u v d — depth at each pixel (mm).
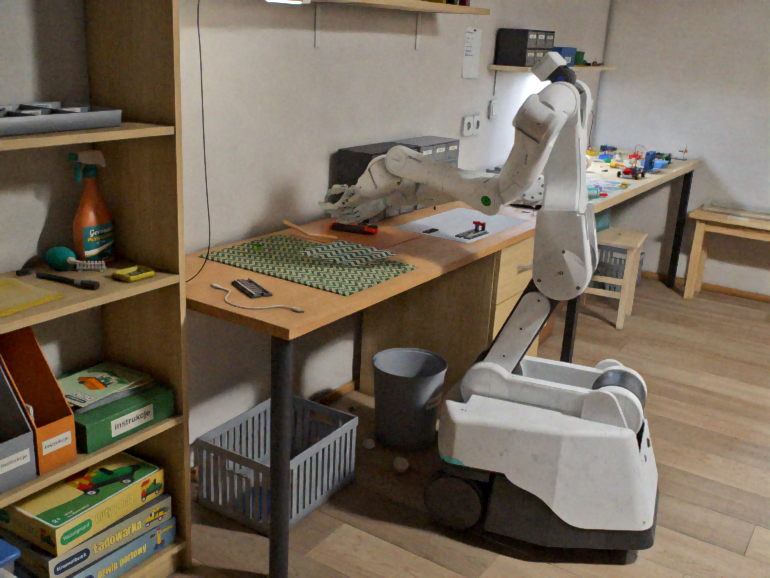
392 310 3016
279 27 2435
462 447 2218
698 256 4508
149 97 1788
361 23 2771
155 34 1734
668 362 3668
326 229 2638
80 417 1789
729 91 4490
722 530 2411
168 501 2022
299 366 2892
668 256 4883
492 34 3589
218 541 2235
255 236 2545
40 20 1760
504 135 3912
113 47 1817
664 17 4591
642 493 2188
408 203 2476
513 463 2191
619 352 3756
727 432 3030
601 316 4235
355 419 2506
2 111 1574
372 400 3134
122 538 1922
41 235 1874
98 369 1983
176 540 2083
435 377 2685
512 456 2189
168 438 2029
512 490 2207
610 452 2164
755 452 2890
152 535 2000
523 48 3551
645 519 2192
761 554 2308
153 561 1998
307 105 2622
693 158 4676
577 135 2081
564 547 2290
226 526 2303
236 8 2272
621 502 2176
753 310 4466
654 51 4662
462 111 3507
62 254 1819
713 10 4442
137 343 2012
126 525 1924
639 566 2225
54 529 1755
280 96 2504
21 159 1792
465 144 3595
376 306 3054
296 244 2432
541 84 4153
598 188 3398
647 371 3555
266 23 2385
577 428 2172
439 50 3239
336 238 2527
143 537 1975
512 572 2172
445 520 2326
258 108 2433
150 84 1777
